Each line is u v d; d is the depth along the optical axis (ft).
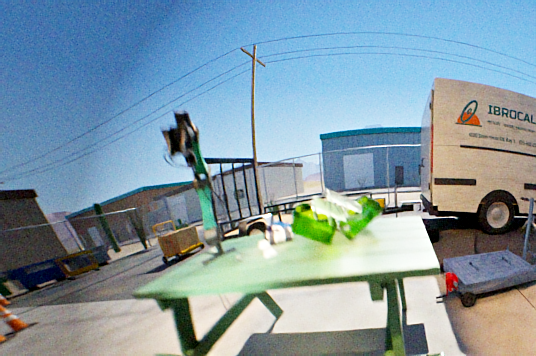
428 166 9.629
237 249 2.226
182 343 1.229
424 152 11.236
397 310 2.130
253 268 1.653
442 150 8.756
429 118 8.468
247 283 1.375
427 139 9.540
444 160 8.981
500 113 8.575
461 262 6.368
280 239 2.400
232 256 1.954
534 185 10.646
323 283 1.633
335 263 1.852
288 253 2.078
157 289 0.922
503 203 10.794
